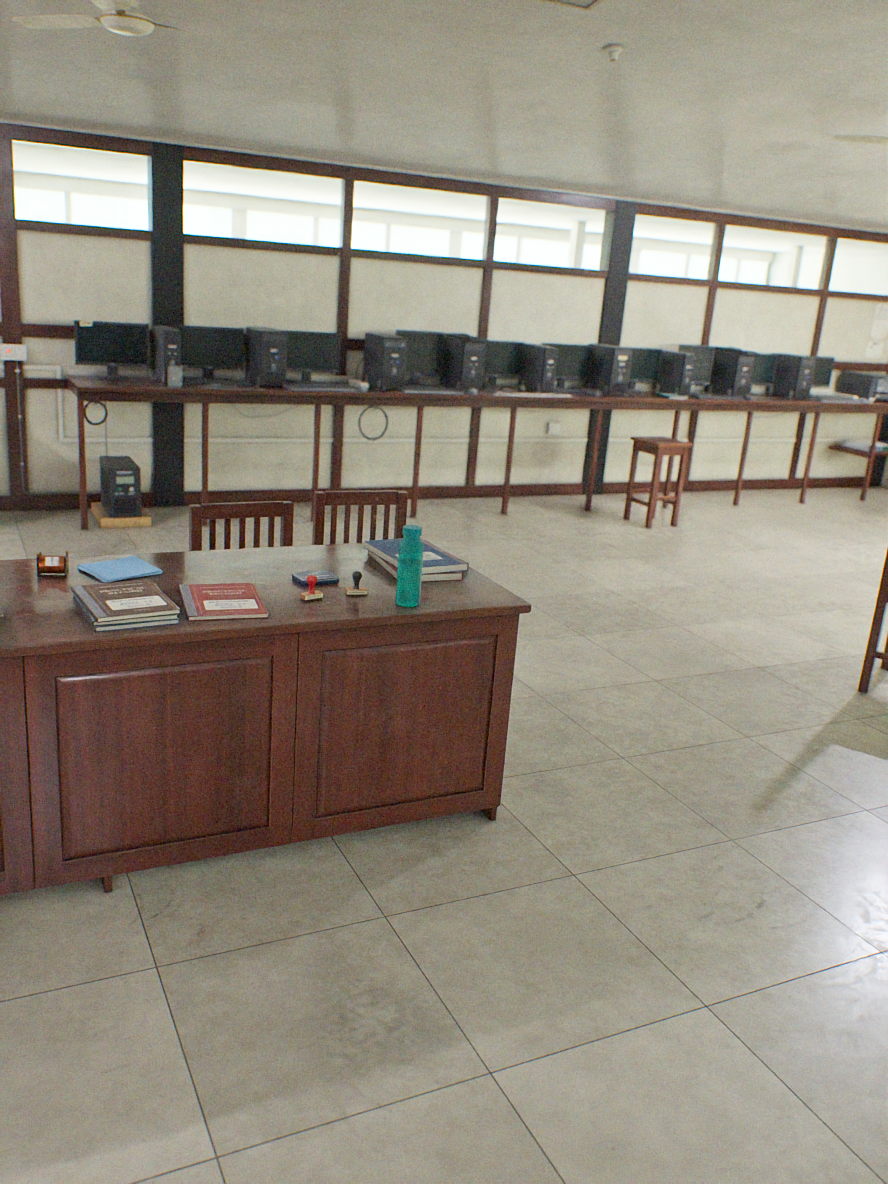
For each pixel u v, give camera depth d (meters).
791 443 9.302
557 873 3.003
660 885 2.984
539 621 5.214
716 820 3.379
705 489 8.992
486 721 3.112
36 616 2.600
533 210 10.334
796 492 9.290
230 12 4.533
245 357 6.909
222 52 4.961
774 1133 2.129
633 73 5.302
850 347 9.265
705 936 2.764
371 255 7.055
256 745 2.787
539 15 4.610
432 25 4.696
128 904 2.706
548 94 5.581
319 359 6.939
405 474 7.695
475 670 3.032
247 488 7.190
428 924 2.721
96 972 2.443
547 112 5.861
